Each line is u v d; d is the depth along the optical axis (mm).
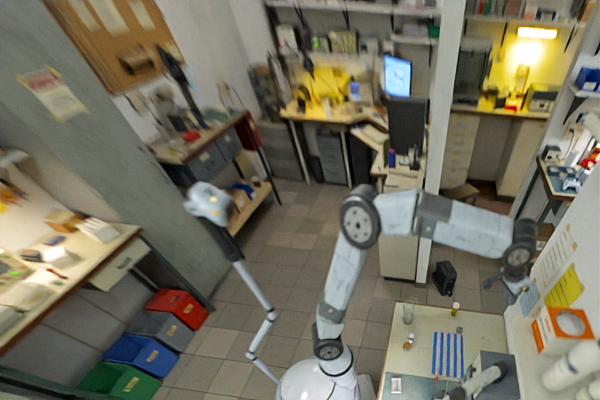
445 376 1106
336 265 616
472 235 511
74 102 1309
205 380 1908
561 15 2347
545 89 2529
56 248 1357
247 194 2713
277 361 2014
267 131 3077
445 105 1310
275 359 2023
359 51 2628
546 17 2269
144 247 1616
